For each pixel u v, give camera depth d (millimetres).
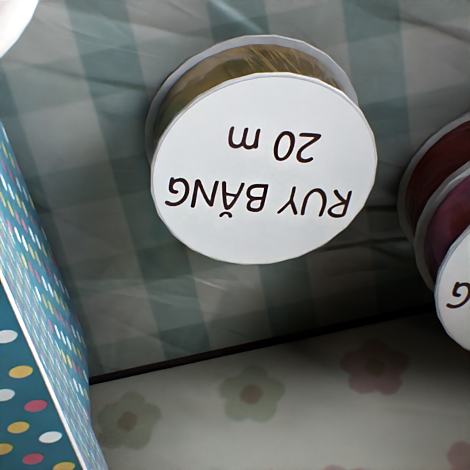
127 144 421
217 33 399
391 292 482
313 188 409
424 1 402
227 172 400
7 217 378
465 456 428
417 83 422
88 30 392
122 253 451
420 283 482
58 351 386
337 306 483
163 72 405
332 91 386
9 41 79
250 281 469
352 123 395
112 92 407
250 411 463
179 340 483
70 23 389
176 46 400
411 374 464
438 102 428
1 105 404
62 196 431
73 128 414
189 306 472
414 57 415
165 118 401
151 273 459
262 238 420
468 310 417
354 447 440
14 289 342
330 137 397
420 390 457
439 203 420
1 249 337
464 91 427
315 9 398
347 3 398
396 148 438
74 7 386
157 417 469
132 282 461
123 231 445
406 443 438
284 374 476
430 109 430
